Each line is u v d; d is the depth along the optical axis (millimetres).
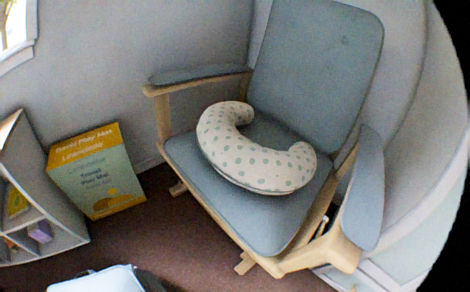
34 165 340
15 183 195
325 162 511
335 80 409
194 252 610
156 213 756
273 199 376
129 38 531
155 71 698
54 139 498
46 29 270
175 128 979
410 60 228
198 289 461
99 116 622
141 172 963
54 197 410
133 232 647
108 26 444
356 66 343
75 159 446
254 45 945
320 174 467
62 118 494
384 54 350
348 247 128
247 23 863
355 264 102
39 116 405
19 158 249
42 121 424
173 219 741
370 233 116
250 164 339
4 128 211
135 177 670
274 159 335
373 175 190
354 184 196
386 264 139
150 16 527
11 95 262
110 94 610
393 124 413
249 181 341
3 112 247
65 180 445
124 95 659
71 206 535
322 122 475
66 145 493
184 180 540
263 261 321
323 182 474
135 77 650
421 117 191
